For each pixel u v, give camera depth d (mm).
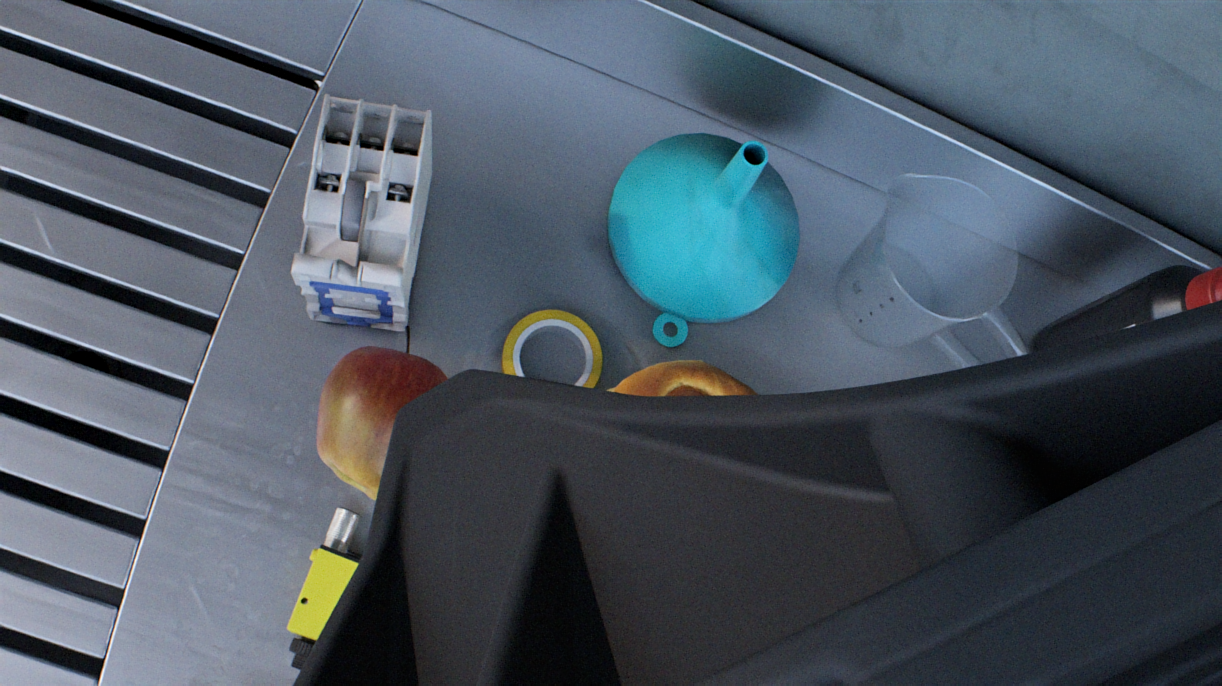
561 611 93
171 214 435
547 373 509
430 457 118
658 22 479
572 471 107
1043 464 81
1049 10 452
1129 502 62
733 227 508
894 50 498
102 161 420
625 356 527
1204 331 69
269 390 450
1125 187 569
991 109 528
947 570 63
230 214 447
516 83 513
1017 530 63
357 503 464
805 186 579
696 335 545
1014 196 570
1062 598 60
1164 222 592
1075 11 449
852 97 511
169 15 436
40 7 407
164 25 442
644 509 100
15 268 400
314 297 437
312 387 459
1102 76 487
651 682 88
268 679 439
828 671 62
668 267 517
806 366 570
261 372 449
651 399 104
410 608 103
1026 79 500
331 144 410
